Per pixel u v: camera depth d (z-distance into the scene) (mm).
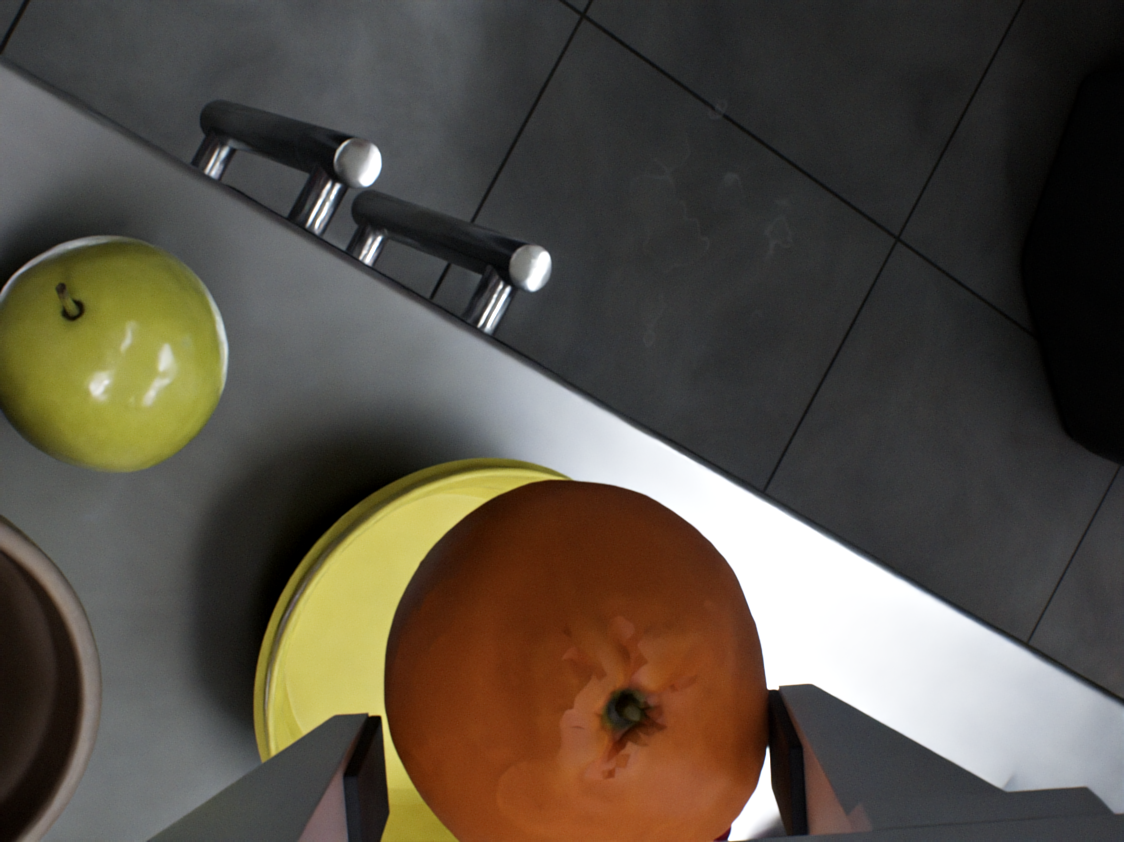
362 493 607
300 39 1470
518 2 1548
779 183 1705
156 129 1433
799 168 1711
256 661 602
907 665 731
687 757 257
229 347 575
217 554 588
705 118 1654
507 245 847
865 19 1708
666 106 1633
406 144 1530
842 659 715
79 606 469
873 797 214
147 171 551
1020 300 1867
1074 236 1779
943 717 746
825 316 1761
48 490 559
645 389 1688
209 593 590
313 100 1486
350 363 595
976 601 1929
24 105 531
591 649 251
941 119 1773
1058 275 1791
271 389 584
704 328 1702
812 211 1728
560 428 635
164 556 580
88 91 1404
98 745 584
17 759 492
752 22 1654
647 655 254
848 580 708
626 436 648
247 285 573
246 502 589
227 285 570
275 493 593
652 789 256
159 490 575
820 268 1746
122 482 569
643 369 1682
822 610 705
